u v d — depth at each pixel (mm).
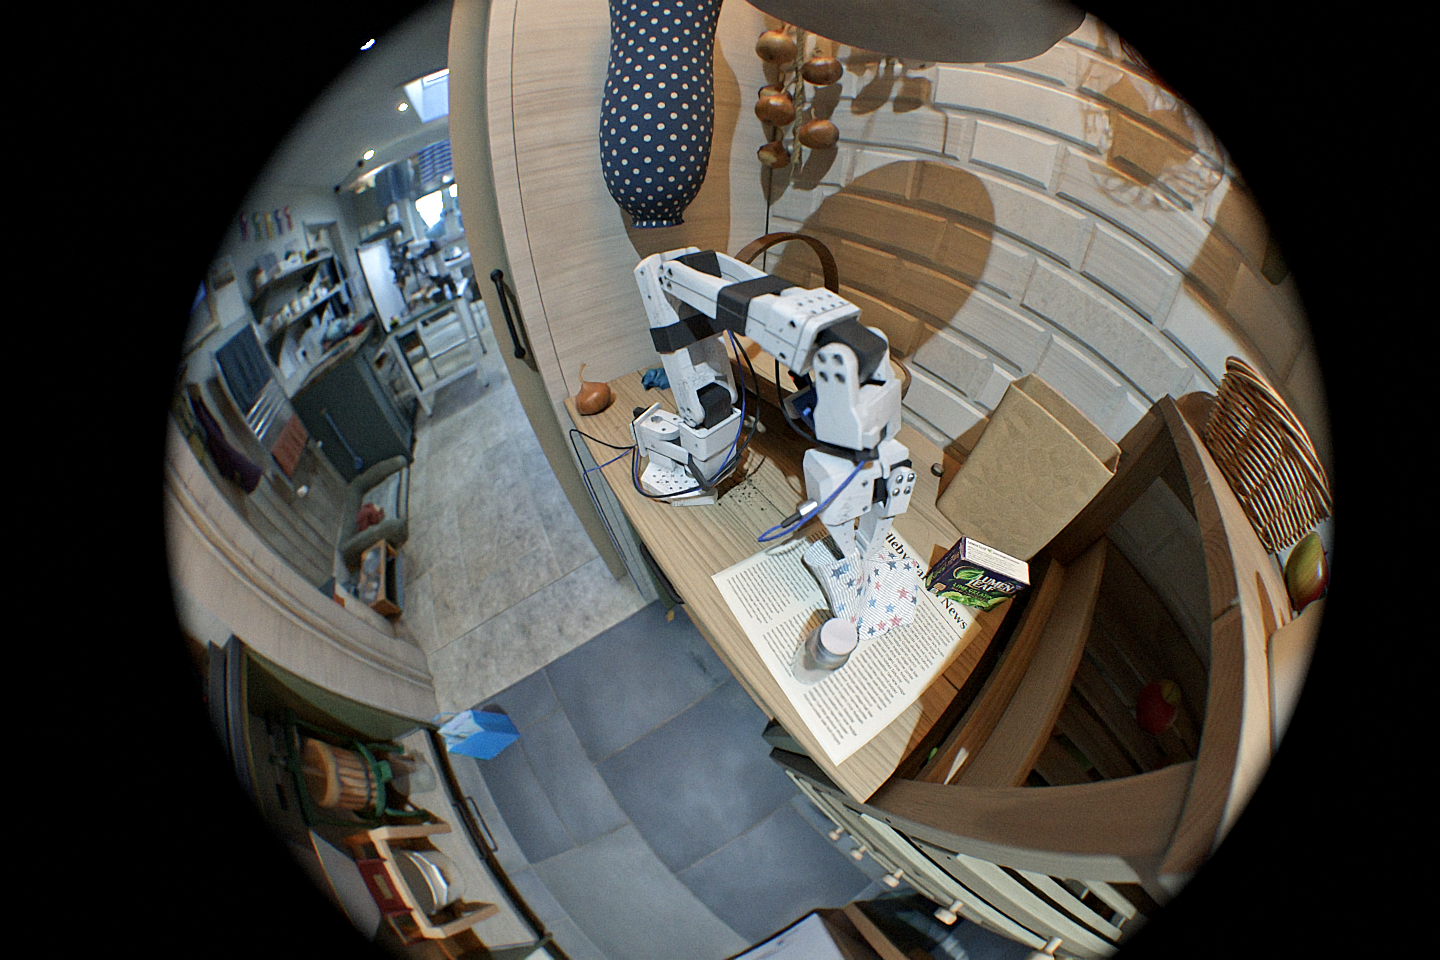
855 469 180
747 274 201
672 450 357
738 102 304
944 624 299
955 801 126
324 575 773
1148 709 149
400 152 873
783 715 247
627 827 674
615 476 404
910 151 263
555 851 564
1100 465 193
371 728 464
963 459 453
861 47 100
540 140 218
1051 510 252
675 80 178
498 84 120
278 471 512
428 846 346
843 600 268
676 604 1186
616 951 330
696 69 176
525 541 1299
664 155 249
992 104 142
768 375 537
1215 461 91
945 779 192
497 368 2272
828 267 426
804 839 682
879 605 301
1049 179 163
